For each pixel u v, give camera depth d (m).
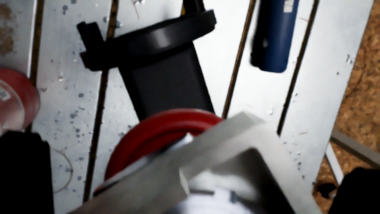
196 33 0.211
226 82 0.371
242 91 0.376
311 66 0.380
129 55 0.202
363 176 0.059
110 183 0.059
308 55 0.376
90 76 0.349
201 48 0.357
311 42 0.372
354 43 0.379
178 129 0.080
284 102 0.388
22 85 0.316
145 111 0.222
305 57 0.376
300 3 0.358
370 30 1.163
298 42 0.370
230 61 0.365
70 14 0.330
